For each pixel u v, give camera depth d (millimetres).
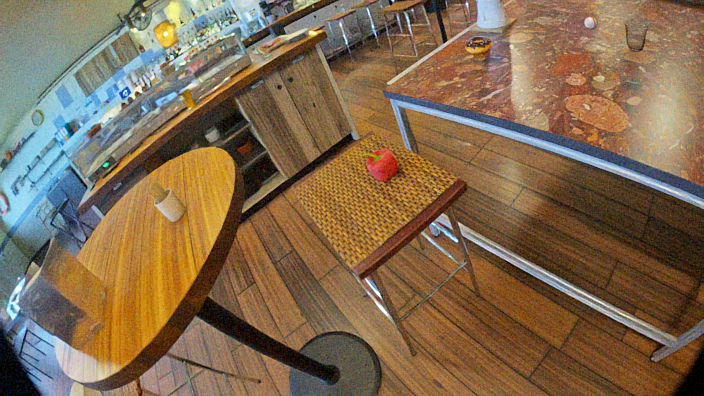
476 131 1944
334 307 1290
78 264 295
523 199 1364
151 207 501
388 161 731
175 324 261
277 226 1919
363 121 2633
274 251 1736
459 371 851
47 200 3727
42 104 3385
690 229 698
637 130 414
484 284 1109
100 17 2881
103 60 4076
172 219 413
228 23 5348
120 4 3071
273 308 1386
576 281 910
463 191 660
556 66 706
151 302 282
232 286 1598
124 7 3344
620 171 423
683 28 569
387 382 912
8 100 1988
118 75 4378
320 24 4247
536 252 1110
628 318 549
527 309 932
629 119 445
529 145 1636
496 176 1564
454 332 993
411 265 1338
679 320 486
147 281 319
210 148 615
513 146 1689
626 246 880
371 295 1030
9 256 2854
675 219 789
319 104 2107
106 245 452
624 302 715
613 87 538
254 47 3789
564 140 506
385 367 970
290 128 2031
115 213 566
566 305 858
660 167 330
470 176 1647
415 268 1316
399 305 1189
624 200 1043
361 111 2803
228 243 367
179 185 526
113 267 376
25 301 168
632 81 520
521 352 806
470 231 1127
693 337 288
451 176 689
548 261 1047
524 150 1623
